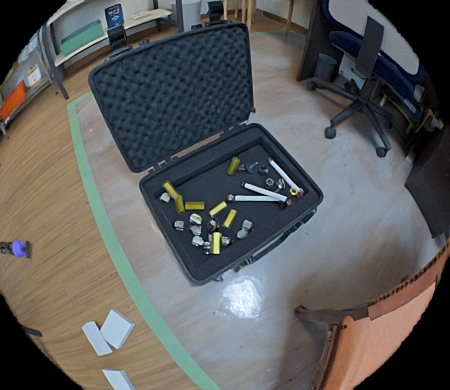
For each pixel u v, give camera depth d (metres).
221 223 0.642
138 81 0.474
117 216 0.689
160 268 0.615
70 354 0.424
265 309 0.557
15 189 0.736
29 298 0.502
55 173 0.773
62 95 1.058
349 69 1.017
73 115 0.942
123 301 0.560
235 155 0.747
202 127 0.683
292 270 0.609
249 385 0.432
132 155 0.605
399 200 0.710
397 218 0.672
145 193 0.630
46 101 1.058
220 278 0.523
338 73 1.131
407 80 0.486
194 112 0.629
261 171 0.693
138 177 0.758
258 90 0.983
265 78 1.036
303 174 0.661
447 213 0.444
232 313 0.554
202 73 0.555
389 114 0.835
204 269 0.540
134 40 1.355
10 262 0.557
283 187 0.671
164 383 0.431
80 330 0.491
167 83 0.522
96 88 0.422
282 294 0.576
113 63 0.408
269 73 1.063
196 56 0.512
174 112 0.595
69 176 0.764
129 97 0.489
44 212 0.687
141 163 0.645
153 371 0.452
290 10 1.209
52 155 0.821
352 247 0.632
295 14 1.376
